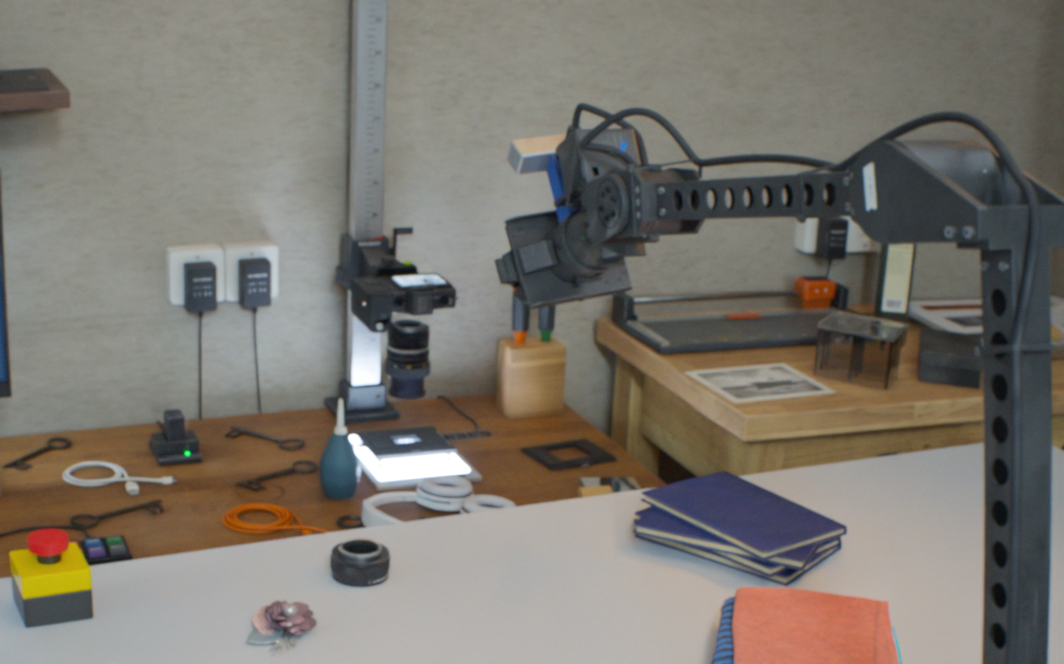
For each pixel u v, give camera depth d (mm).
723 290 2811
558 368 2589
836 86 2721
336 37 2426
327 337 2618
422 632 1580
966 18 2746
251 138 2449
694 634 1589
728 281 2807
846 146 2774
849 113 2750
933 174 981
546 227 1557
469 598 1651
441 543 1774
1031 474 991
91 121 2361
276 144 2465
